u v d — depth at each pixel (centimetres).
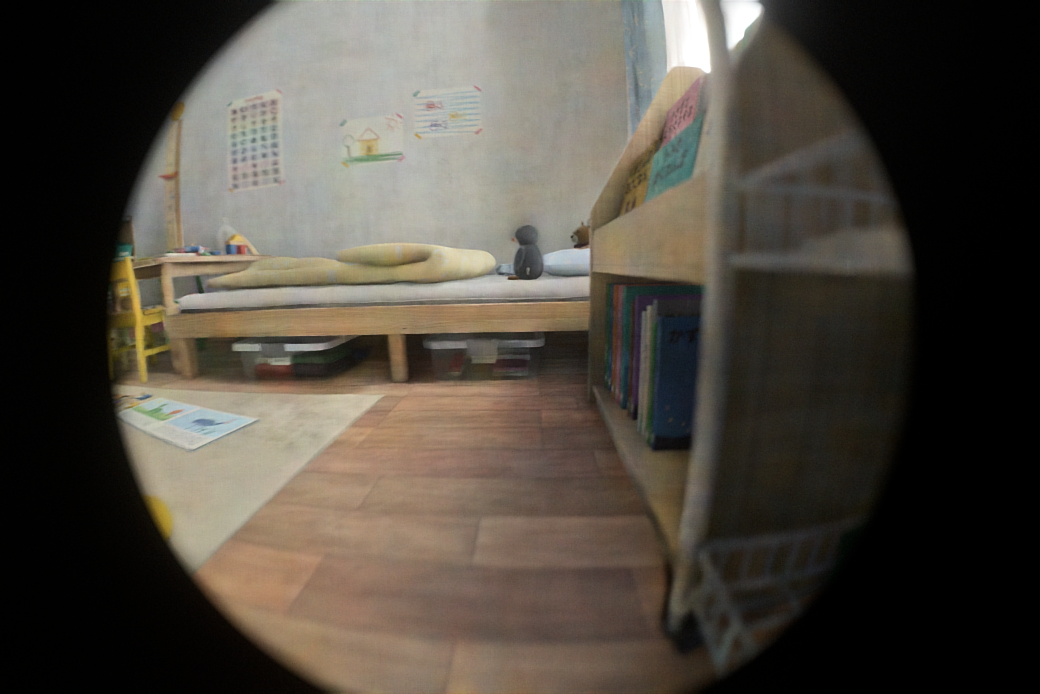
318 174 206.1
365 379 126.3
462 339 121.4
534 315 112.5
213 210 213.2
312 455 72.5
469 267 146.0
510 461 70.8
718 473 31.4
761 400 29.9
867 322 28.1
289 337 134.6
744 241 27.6
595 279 92.2
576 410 94.6
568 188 200.9
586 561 45.1
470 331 114.6
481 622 36.6
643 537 48.7
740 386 29.8
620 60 185.9
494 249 209.3
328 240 213.3
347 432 84.7
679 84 82.1
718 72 21.8
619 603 38.3
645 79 119.8
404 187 205.3
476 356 118.5
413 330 115.5
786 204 26.8
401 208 207.6
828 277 27.6
